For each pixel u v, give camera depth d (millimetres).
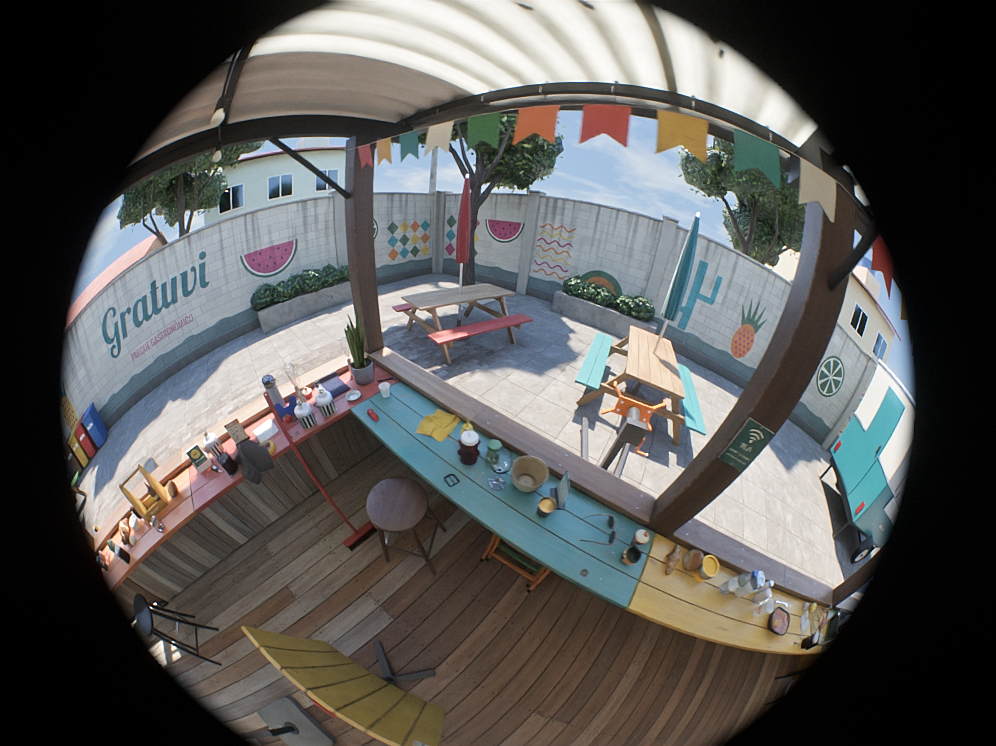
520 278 6465
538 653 1058
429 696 761
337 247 5039
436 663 971
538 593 1417
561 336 4687
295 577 1221
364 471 2093
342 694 316
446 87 650
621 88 397
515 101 716
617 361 4145
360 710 269
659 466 2369
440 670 932
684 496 749
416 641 1079
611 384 2732
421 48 285
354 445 2036
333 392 1462
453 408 1392
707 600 585
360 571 1405
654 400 3333
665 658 849
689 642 892
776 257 3638
